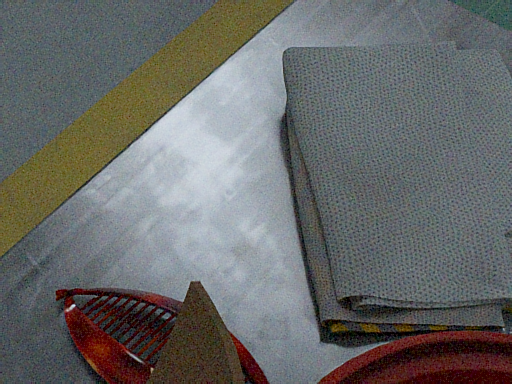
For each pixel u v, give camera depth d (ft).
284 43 2.555
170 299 2.123
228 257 2.225
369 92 2.373
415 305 2.140
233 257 2.225
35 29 6.566
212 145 2.383
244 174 2.341
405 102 2.375
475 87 2.414
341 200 2.197
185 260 2.219
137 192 2.310
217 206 2.294
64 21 6.607
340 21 2.599
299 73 2.362
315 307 2.163
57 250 2.226
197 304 1.838
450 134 2.331
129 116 6.201
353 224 2.170
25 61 6.422
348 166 2.256
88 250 2.228
